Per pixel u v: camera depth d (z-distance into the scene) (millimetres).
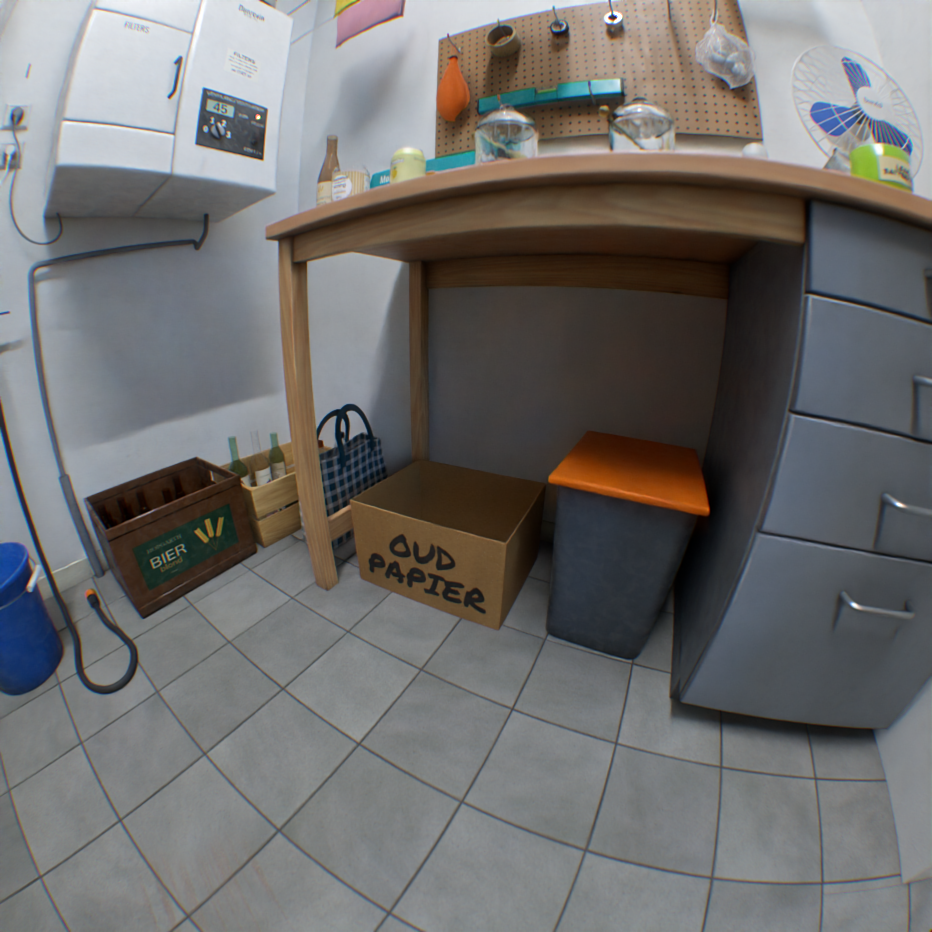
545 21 640
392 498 1034
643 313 833
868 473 296
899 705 286
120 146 434
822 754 362
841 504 321
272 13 557
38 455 625
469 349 1088
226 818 335
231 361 1167
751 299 517
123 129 422
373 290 1189
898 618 289
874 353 264
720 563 520
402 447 1316
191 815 320
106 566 820
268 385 1332
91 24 227
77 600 674
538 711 581
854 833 201
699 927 184
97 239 657
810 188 241
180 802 333
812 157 500
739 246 518
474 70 780
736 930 158
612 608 660
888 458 278
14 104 273
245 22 515
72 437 714
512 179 395
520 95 728
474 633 777
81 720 389
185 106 514
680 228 352
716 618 462
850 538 321
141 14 301
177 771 381
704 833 316
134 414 883
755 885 210
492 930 235
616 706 575
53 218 523
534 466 1095
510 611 845
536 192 413
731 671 441
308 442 773
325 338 1354
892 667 295
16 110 282
